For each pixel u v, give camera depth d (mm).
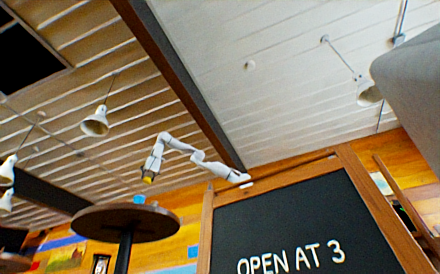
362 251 529
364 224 566
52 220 6239
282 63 3145
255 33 2770
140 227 1438
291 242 624
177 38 2757
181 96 2821
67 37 2645
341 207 622
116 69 3007
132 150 4335
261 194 792
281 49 2982
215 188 5211
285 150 4721
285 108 3815
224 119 3897
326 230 600
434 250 1031
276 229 673
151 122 3808
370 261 509
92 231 1420
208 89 3357
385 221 542
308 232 620
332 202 645
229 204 834
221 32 2745
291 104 3755
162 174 5078
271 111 3840
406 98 313
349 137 4585
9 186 4183
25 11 2410
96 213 1227
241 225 744
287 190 749
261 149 4625
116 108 3510
